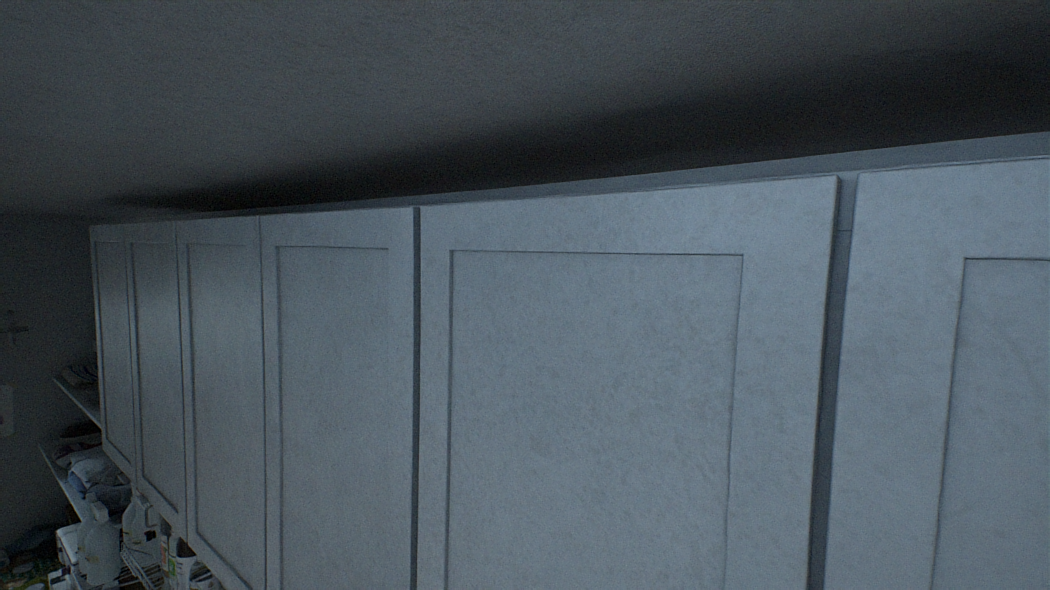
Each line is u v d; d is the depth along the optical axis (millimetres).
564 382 421
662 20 258
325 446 698
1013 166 238
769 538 317
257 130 526
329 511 700
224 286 898
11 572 2233
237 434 899
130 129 546
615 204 371
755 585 325
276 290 755
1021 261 242
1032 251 236
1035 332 241
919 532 269
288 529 786
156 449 1228
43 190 1227
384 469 607
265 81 372
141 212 1951
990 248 244
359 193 1046
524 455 456
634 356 376
